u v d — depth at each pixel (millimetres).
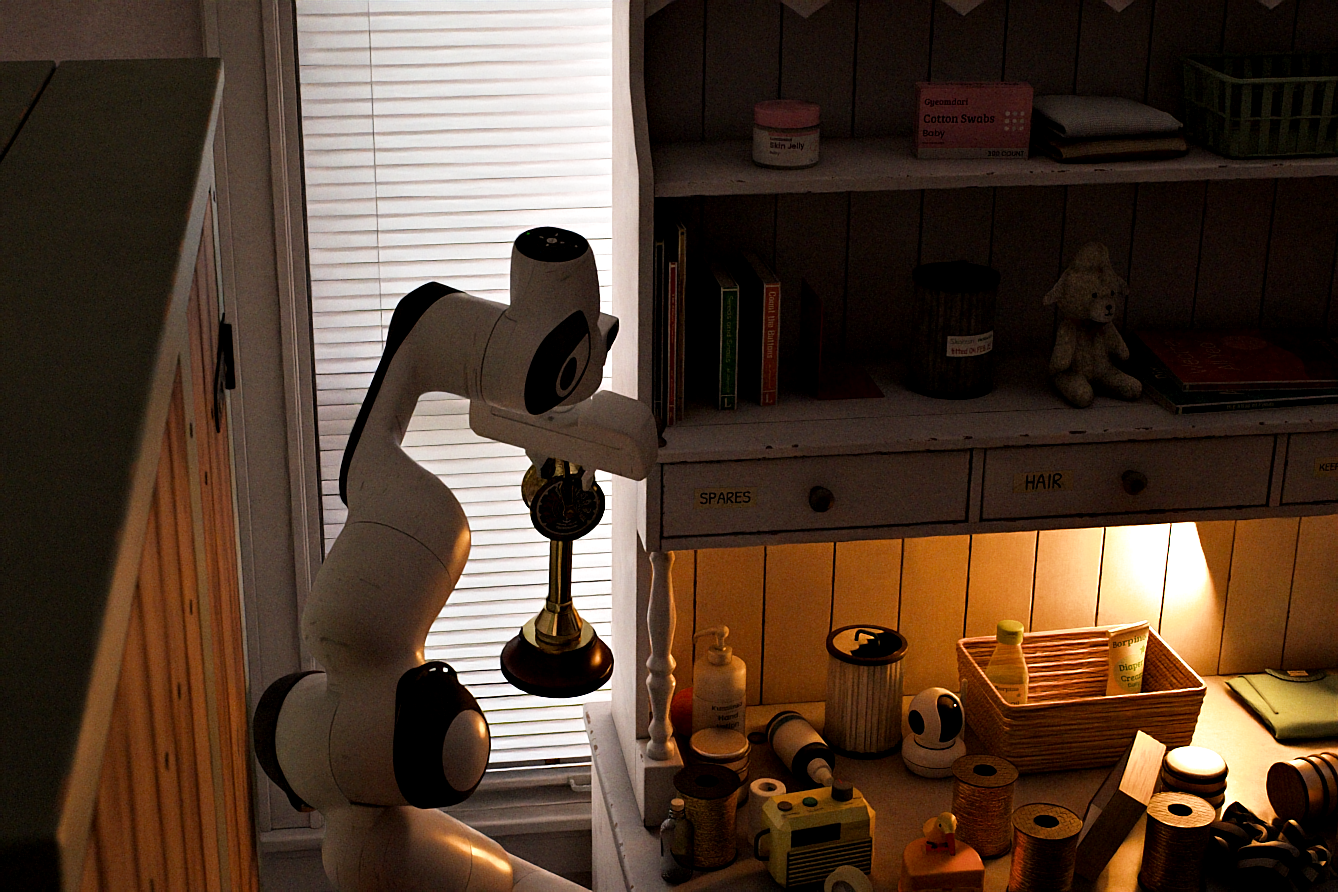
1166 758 2587
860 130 2603
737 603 2817
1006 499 2490
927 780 2692
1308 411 2531
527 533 2884
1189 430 2483
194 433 1188
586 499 2206
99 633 616
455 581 1798
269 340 2696
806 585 2822
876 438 2436
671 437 2435
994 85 2477
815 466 2438
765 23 2537
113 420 782
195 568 1148
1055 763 2705
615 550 2725
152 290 939
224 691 1349
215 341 1431
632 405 2092
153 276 960
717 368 2517
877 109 2597
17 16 2524
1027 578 2869
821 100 2582
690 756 2617
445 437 2818
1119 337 2577
